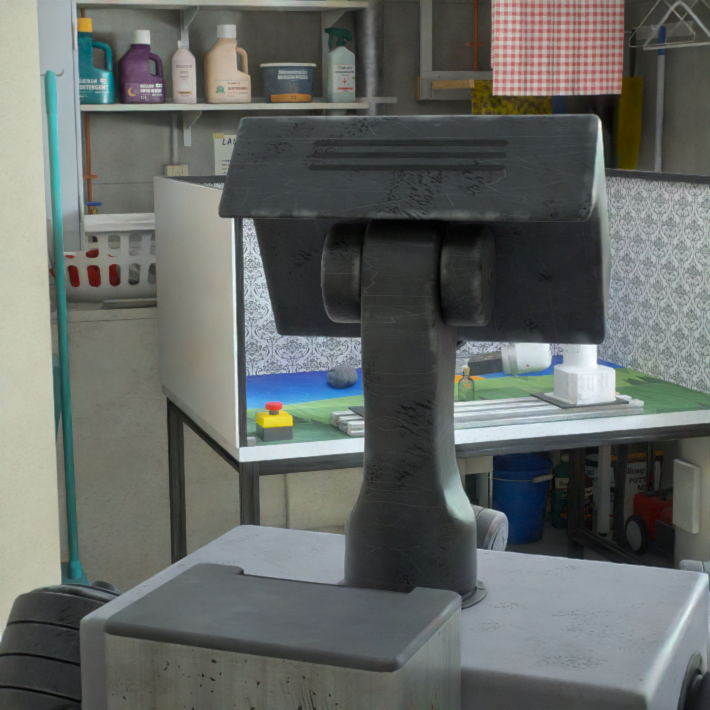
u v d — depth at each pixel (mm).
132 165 4999
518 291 802
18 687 859
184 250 3653
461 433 3425
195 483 4385
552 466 5094
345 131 764
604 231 785
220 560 847
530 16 4331
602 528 5156
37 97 3174
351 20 5162
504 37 4304
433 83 5156
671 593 783
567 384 3533
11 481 3281
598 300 796
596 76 4406
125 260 4386
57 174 3383
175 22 4972
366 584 763
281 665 591
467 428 3436
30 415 3272
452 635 641
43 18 3413
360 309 752
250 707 599
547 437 3510
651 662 686
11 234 3200
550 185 720
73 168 3486
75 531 3522
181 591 657
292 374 4158
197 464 4378
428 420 742
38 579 3333
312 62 5141
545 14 4326
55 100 3356
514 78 4329
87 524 4301
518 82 4337
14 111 3163
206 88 4875
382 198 736
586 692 658
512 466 5274
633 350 4179
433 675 619
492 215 718
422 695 607
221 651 600
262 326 4140
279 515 4488
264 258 824
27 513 3303
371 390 745
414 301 733
